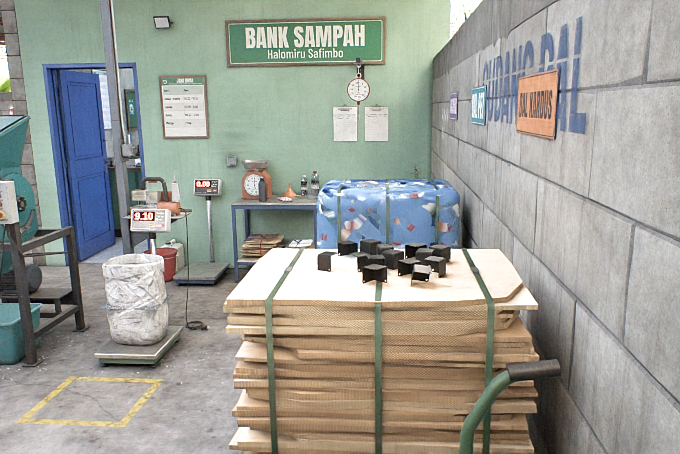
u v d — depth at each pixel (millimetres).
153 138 5721
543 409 1438
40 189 5935
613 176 999
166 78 5575
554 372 1017
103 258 6388
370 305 1188
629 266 933
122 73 7801
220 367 3658
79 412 3132
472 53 2741
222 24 5432
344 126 5532
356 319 1208
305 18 5344
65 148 5982
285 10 5358
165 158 5755
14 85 5726
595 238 1086
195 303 4870
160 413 3112
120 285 3642
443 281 1317
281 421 1260
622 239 959
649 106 862
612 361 997
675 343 777
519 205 1722
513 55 1806
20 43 5633
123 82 7833
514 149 1798
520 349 1183
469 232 2839
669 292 794
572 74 1229
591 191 1107
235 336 4153
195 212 5847
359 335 1216
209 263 5737
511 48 1857
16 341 3716
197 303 4869
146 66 5577
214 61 5512
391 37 5330
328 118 5535
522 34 1703
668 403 796
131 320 3679
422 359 1201
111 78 4003
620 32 972
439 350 1202
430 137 5492
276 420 1249
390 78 5408
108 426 2990
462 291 1239
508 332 1204
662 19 823
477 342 1188
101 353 3642
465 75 3006
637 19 905
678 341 769
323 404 1242
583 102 1159
